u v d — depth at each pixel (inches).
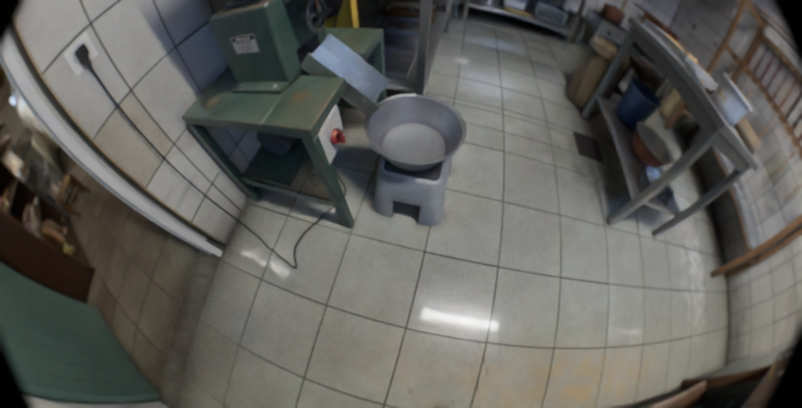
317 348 29.46
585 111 51.32
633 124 38.71
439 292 33.67
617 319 28.83
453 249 36.87
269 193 41.95
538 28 85.22
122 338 24.11
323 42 24.82
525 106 54.02
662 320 26.54
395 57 49.82
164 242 36.24
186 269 33.94
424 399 25.94
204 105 22.53
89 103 9.48
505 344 29.45
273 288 33.57
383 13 61.63
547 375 26.14
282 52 19.59
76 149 9.16
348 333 30.74
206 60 23.69
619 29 57.04
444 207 40.44
